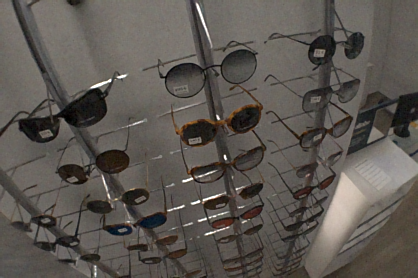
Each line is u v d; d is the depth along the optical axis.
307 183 0.493
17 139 0.374
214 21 0.360
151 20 0.332
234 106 0.480
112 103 0.401
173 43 0.366
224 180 0.406
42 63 0.205
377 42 3.150
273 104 0.504
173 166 0.537
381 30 3.009
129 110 0.420
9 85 0.308
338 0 0.377
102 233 0.630
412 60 2.778
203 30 0.234
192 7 0.218
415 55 2.674
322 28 0.277
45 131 0.229
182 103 0.443
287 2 0.364
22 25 0.171
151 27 0.339
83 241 0.635
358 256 1.725
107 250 0.697
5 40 0.260
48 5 0.260
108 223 0.607
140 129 0.452
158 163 0.519
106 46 0.335
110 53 0.345
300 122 0.562
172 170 0.544
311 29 0.409
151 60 0.374
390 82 3.482
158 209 0.621
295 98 0.510
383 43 3.191
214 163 0.333
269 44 0.411
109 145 0.454
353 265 1.675
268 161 0.619
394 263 1.531
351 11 0.398
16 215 0.494
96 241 0.650
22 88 0.322
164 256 0.479
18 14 0.162
